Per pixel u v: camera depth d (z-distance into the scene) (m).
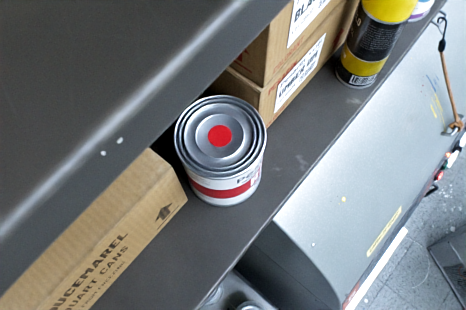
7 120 0.086
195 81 0.102
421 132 0.785
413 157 0.786
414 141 0.777
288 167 0.555
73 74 0.089
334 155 0.698
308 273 0.783
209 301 1.198
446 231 2.128
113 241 0.417
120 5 0.096
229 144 0.442
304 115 0.585
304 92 0.599
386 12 0.448
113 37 0.093
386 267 2.074
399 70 0.755
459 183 2.225
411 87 0.762
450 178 2.238
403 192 0.800
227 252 0.515
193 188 0.526
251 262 1.316
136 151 0.100
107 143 0.087
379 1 0.441
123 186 0.409
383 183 0.748
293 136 0.573
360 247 0.753
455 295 2.001
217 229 0.527
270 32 0.359
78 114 0.085
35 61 0.091
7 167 0.081
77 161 0.083
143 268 0.512
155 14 0.095
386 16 0.453
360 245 0.750
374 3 0.449
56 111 0.086
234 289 1.323
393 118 0.744
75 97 0.087
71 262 0.382
